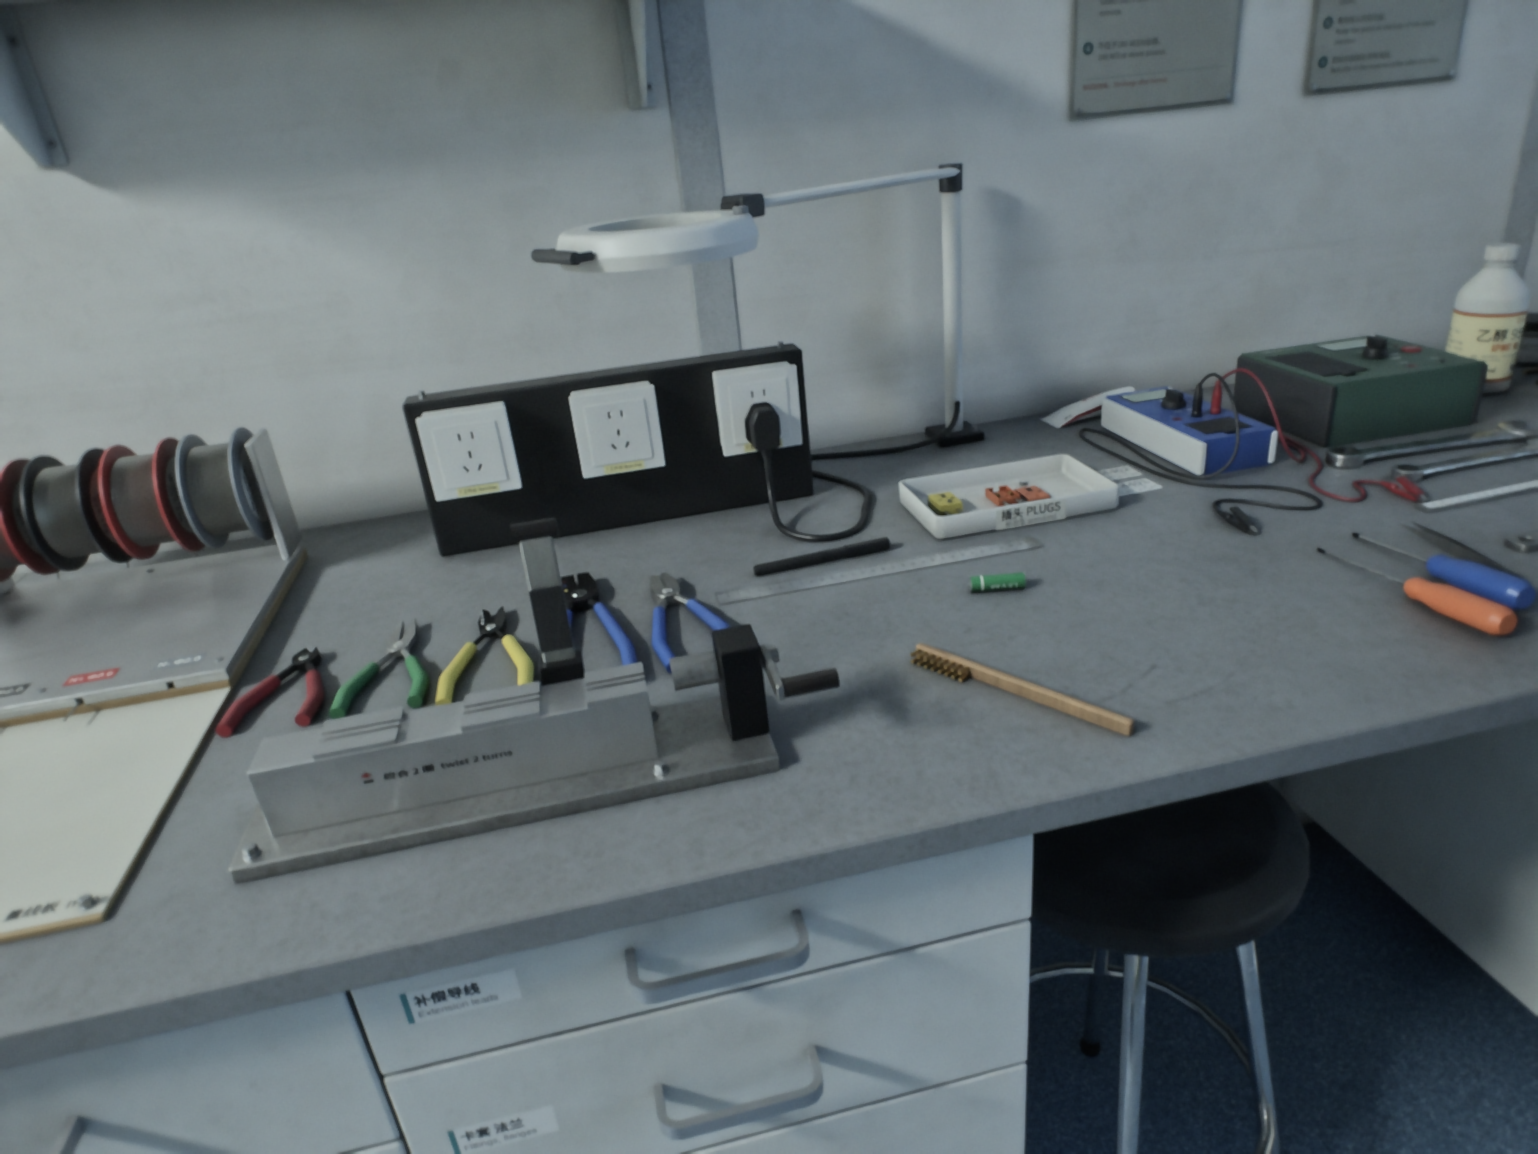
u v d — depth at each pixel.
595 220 1.116
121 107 0.980
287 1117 0.621
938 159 1.171
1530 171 1.345
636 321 1.170
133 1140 0.602
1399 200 1.322
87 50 0.956
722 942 0.641
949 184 1.127
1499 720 0.665
